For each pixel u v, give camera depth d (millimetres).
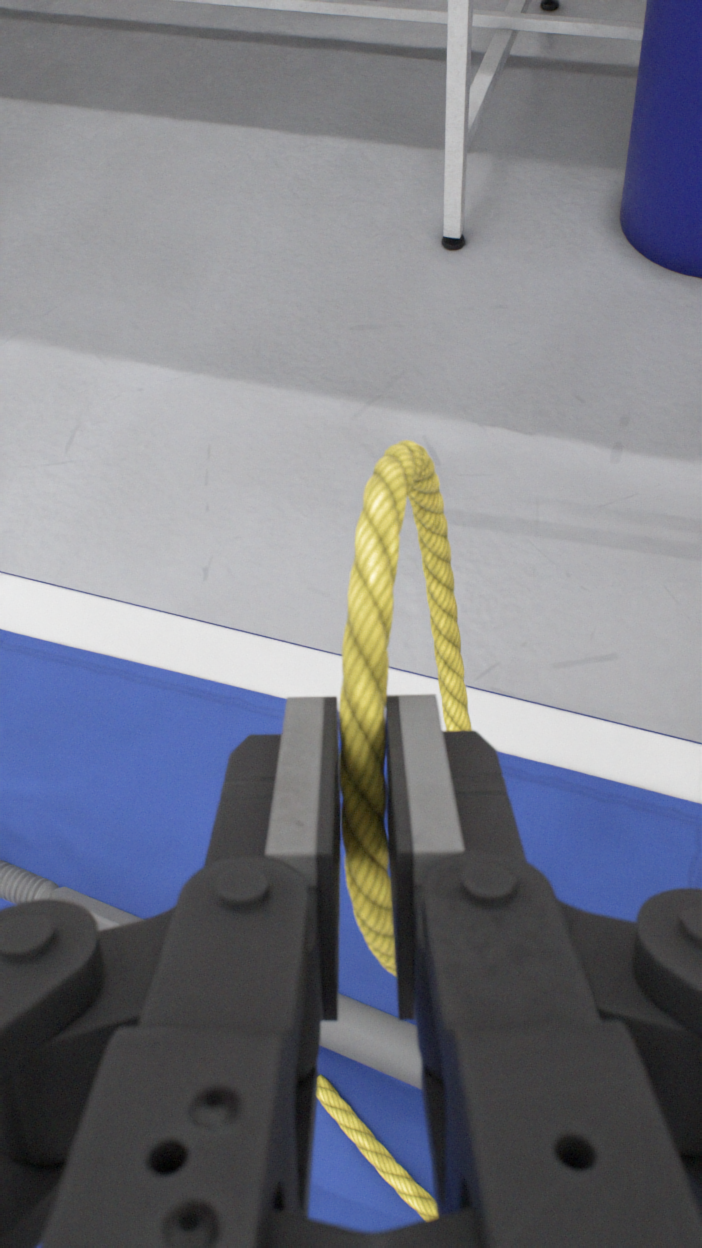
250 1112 60
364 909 131
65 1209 54
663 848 341
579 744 366
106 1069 63
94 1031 79
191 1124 59
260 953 80
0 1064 73
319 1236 59
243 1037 65
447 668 211
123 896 345
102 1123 59
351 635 122
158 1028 67
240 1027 72
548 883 87
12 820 365
